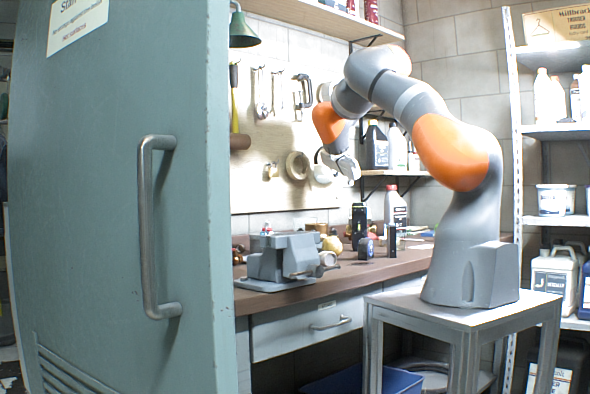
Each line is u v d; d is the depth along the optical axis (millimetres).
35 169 1079
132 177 798
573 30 1659
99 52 865
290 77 1988
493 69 2272
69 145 950
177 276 732
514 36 2171
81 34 916
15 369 2737
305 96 2051
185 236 714
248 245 1851
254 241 1694
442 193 2525
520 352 2222
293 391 2062
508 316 1041
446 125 1162
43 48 1052
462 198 1240
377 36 2177
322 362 2190
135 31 785
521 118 2189
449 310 1115
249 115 1842
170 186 732
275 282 1127
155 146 693
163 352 770
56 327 1051
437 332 1070
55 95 997
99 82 864
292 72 1995
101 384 914
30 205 1109
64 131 965
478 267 1133
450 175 1133
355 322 1353
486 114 2321
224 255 704
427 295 1207
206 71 673
